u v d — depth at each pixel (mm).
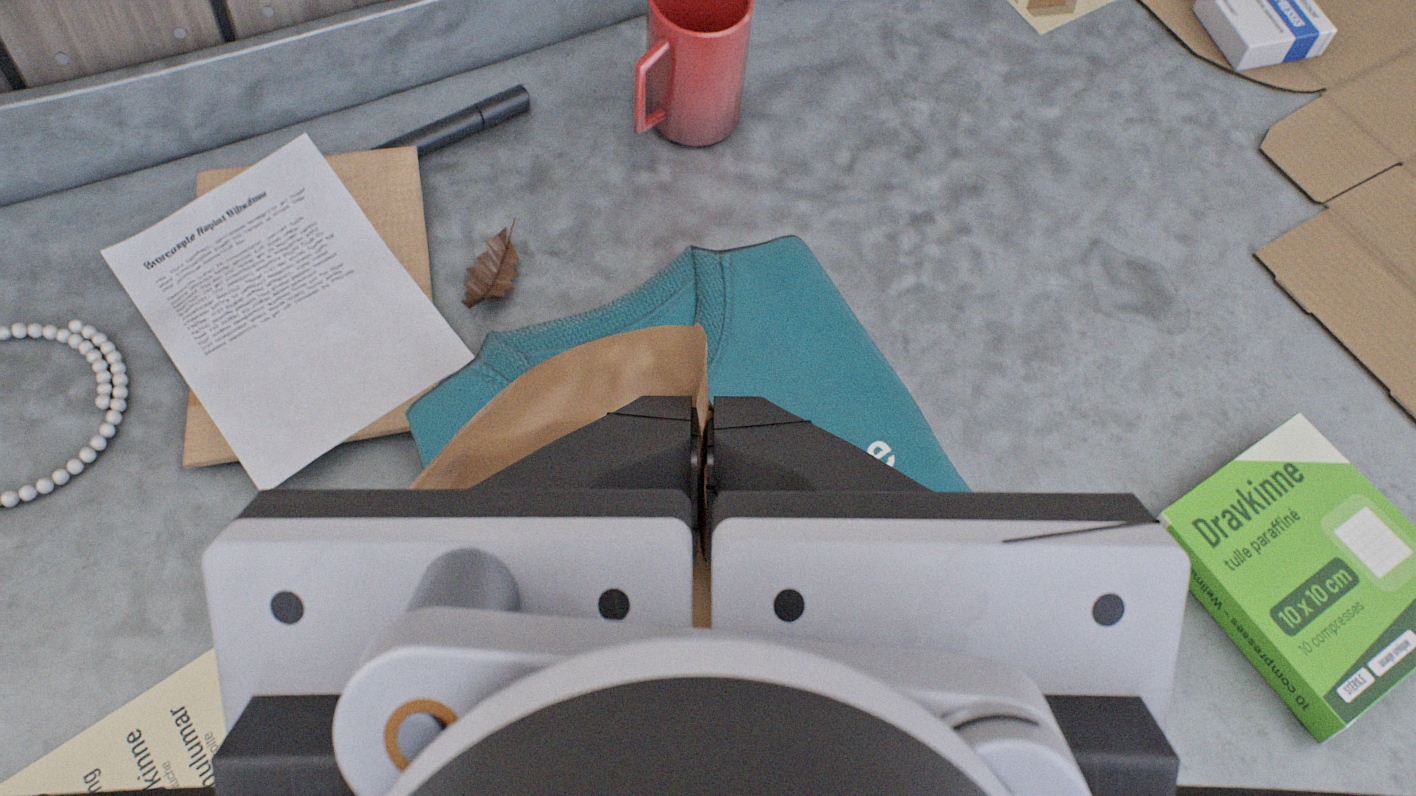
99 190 729
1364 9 967
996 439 697
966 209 804
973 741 71
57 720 552
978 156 835
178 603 587
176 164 748
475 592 85
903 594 92
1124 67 907
